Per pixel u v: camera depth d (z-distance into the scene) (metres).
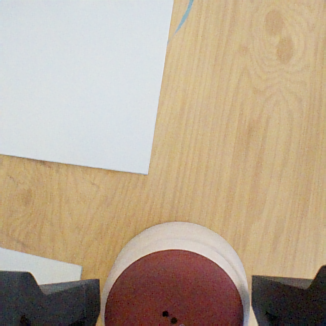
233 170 0.274
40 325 0.129
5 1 0.287
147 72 0.279
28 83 0.280
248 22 0.284
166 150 0.277
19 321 0.117
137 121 0.276
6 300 0.114
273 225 0.270
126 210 0.273
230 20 0.284
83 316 0.167
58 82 0.280
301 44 0.281
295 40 0.282
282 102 0.278
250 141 0.276
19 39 0.284
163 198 0.274
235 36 0.283
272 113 0.277
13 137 0.277
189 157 0.276
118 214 0.273
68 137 0.276
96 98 0.278
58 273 0.268
